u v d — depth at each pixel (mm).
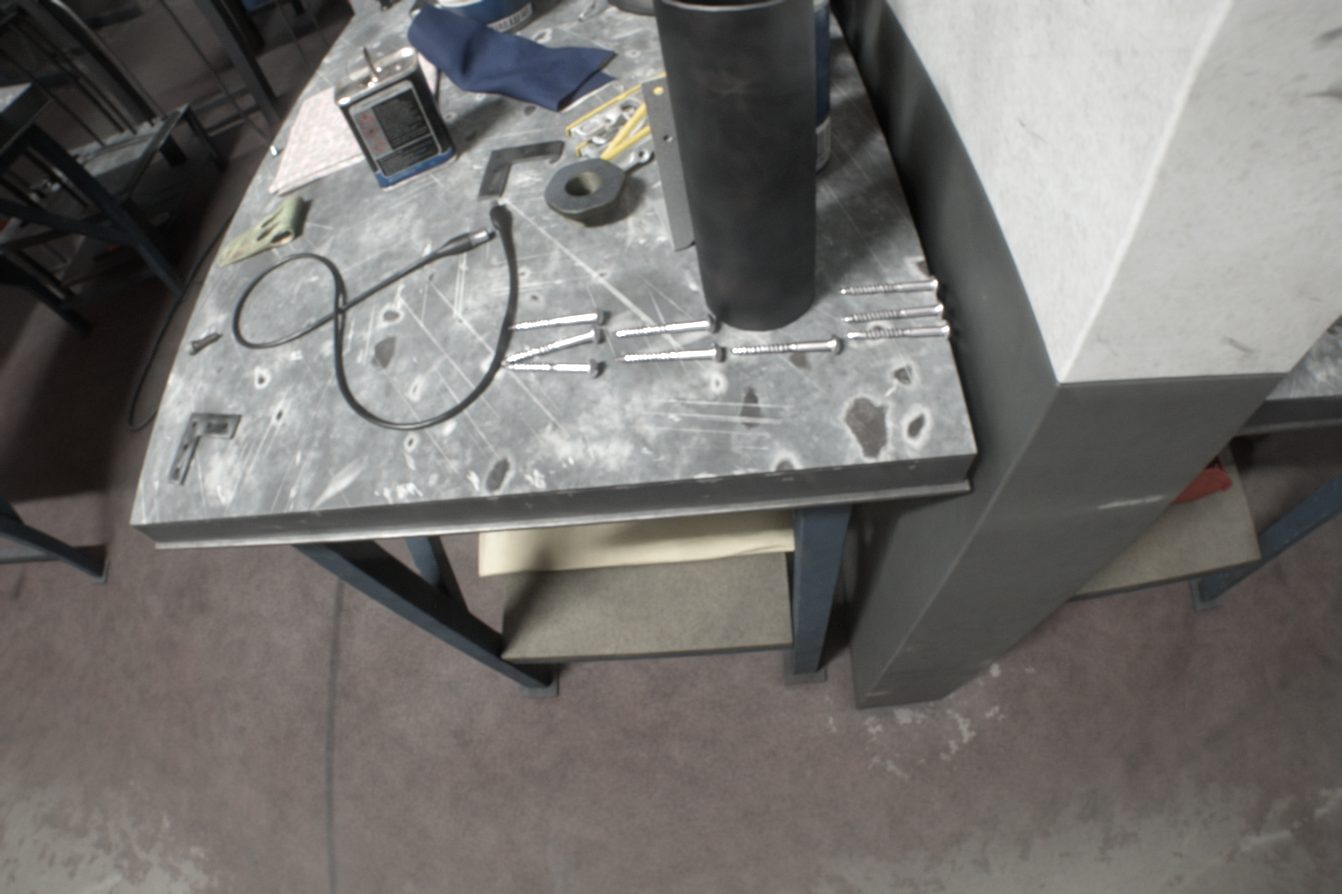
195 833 1155
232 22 1868
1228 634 1124
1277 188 176
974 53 309
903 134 492
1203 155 169
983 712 1148
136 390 1739
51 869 1138
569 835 1134
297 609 1374
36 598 1472
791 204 355
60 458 1698
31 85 1228
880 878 1045
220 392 483
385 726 1248
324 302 506
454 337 470
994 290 358
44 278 1903
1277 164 167
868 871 1054
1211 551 965
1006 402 362
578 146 531
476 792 1180
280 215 547
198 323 525
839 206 484
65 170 1352
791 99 296
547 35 645
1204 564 958
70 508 1598
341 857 1131
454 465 426
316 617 1362
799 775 1143
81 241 2285
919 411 407
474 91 603
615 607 1051
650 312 459
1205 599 1143
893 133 522
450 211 530
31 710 1318
